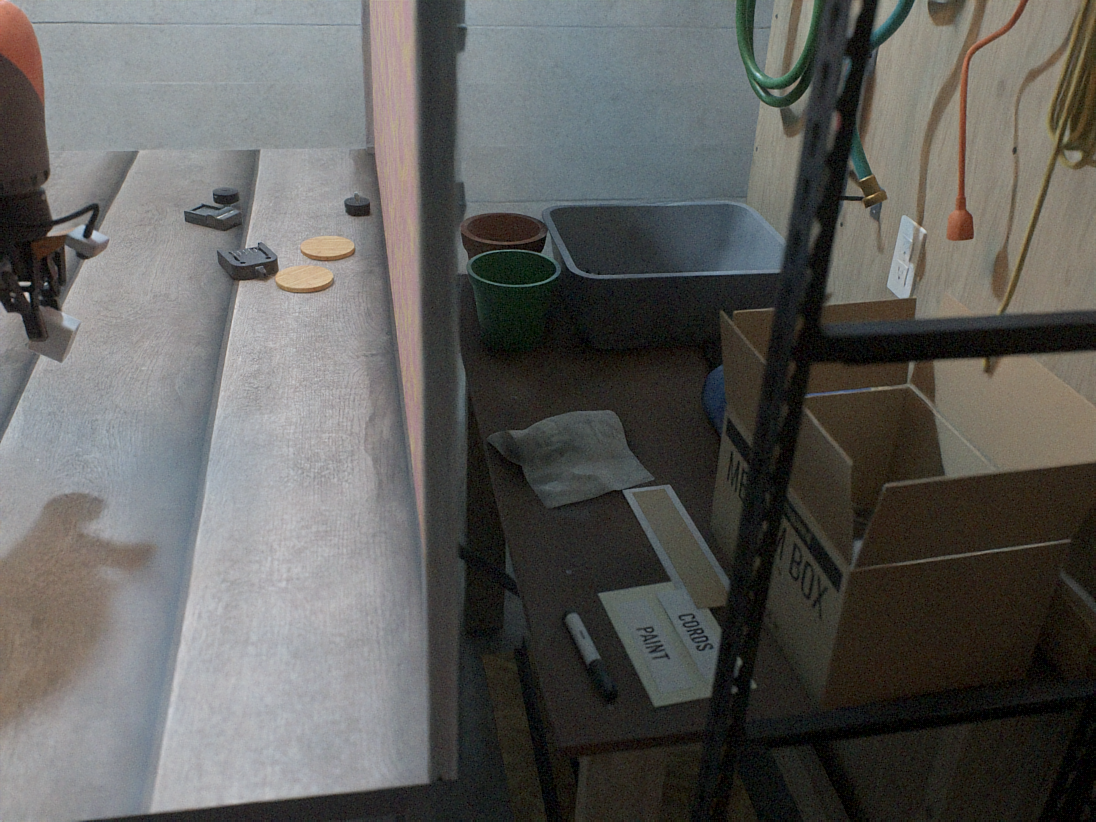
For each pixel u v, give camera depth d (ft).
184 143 10.391
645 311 6.008
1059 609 4.025
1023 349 2.858
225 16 9.888
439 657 3.023
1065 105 3.616
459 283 6.843
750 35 6.392
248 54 10.089
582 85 10.793
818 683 3.808
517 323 5.934
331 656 3.688
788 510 3.915
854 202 5.726
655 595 4.322
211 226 6.939
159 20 9.806
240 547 4.173
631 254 6.884
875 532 3.392
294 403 5.117
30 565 4.028
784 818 6.869
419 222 2.357
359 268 6.504
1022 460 3.907
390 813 3.337
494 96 10.697
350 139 10.656
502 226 6.698
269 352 5.542
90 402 5.045
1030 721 4.183
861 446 4.673
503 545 7.873
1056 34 4.059
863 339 2.740
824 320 4.370
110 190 7.463
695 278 5.926
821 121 2.347
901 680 3.844
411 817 3.362
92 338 5.590
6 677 3.541
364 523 4.338
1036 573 3.722
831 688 3.778
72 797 3.149
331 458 4.729
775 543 3.048
